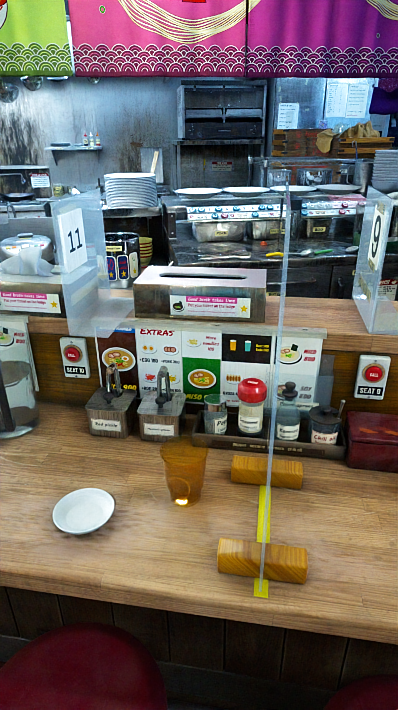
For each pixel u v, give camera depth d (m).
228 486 0.744
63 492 0.735
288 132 4.263
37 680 0.750
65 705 0.718
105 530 0.664
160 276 0.955
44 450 0.834
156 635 1.189
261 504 0.707
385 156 2.621
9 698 0.726
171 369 0.889
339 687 1.161
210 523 0.674
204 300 0.845
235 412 0.916
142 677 0.751
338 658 1.111
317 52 2.006
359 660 1.101
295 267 2.118
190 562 0.613
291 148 4.330
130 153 5.263
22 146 5.078
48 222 2.804
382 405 0.857
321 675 1.151
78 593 0.603
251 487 0.741
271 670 1.175
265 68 2.011
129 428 0.868
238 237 2.420
